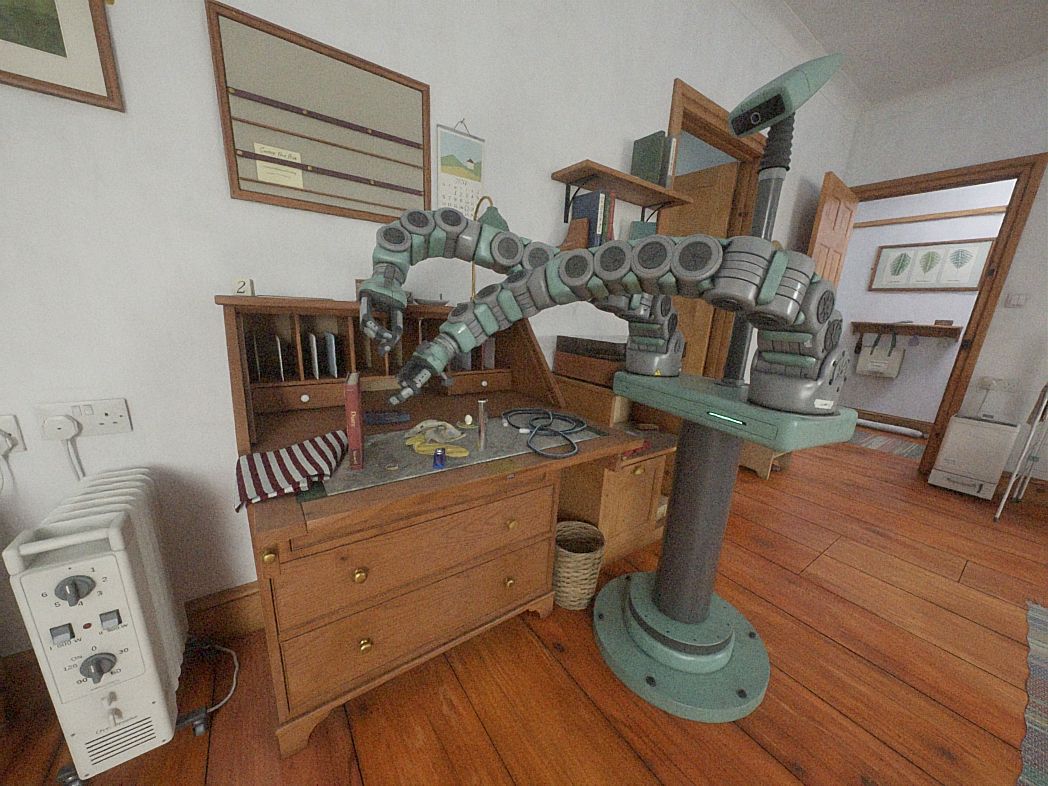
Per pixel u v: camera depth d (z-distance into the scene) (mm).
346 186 1078
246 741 909
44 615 657
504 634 1244
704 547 1078
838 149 2819
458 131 1224
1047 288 2279
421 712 994
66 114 779
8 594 892
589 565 1297
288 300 863
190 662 1095
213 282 972
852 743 973
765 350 811
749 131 916
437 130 1188
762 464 2555
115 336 894
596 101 1507
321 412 968
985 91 2384
